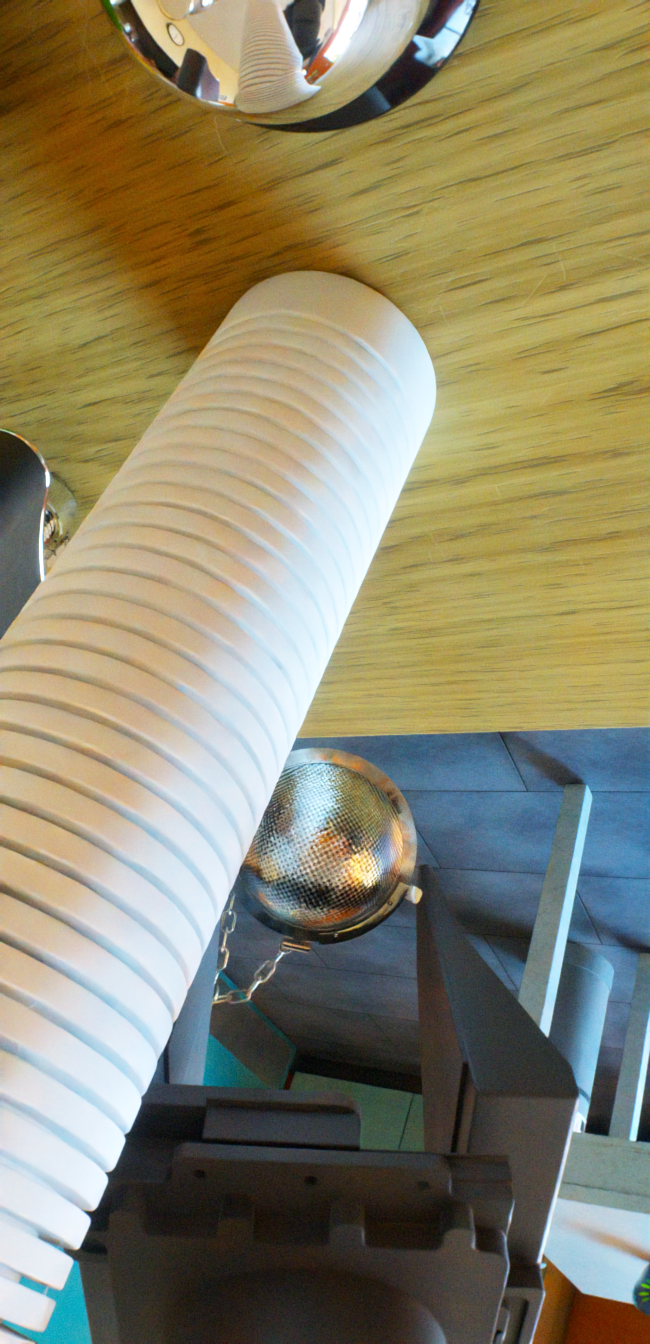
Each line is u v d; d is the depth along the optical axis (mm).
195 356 277
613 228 212
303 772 240
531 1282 203
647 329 227
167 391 290
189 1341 170
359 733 390
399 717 373
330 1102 184
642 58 183
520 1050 197
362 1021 3224
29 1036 134
